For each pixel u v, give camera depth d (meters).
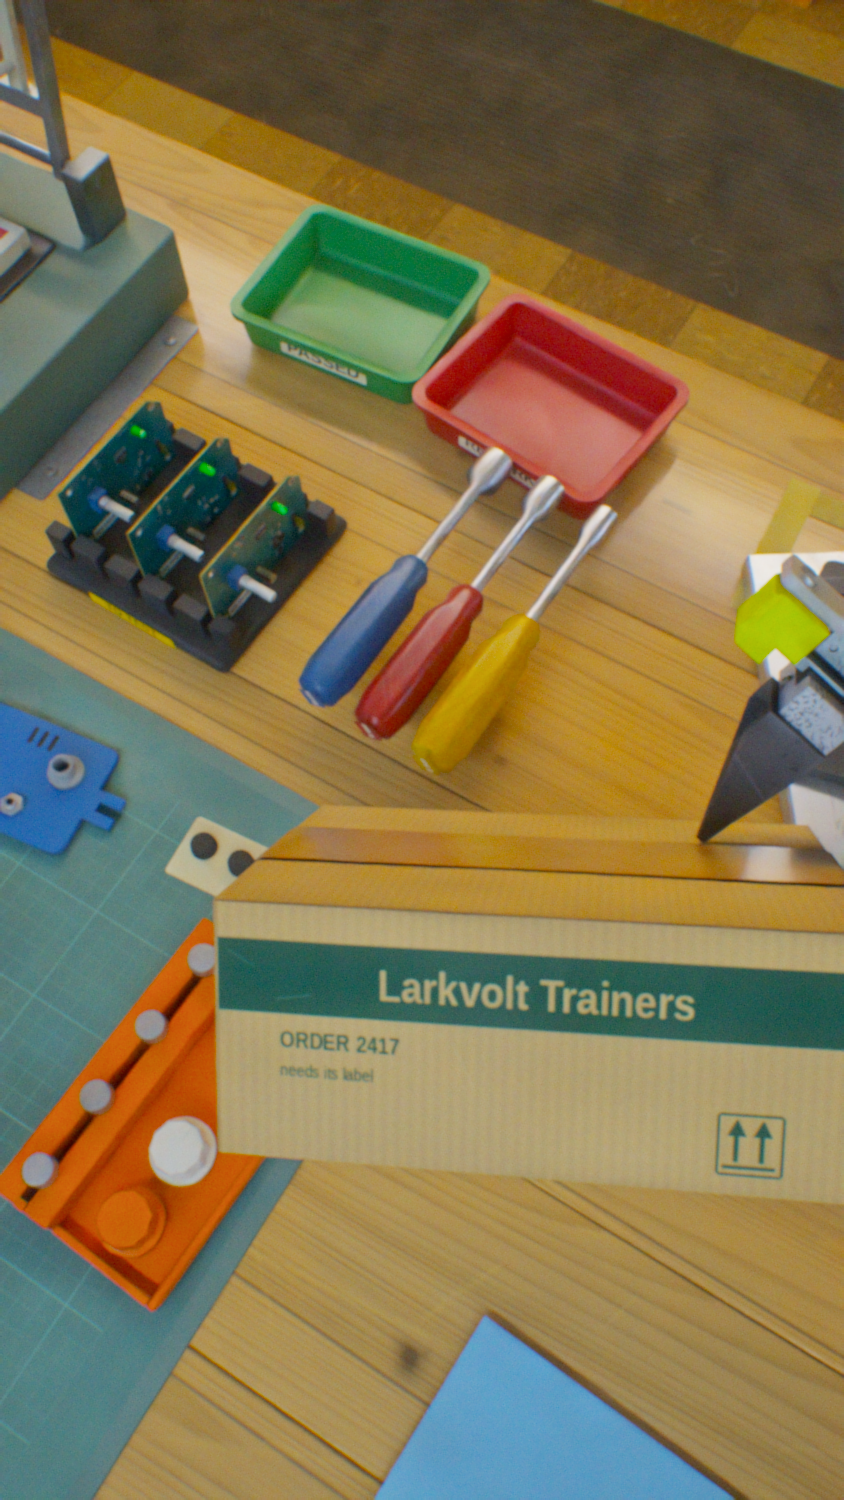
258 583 0.648
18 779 0.640
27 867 0.625
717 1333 0.529
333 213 0.783
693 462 0.732
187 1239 0.543
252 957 0.379
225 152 2.159
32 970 0.601
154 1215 0.535
